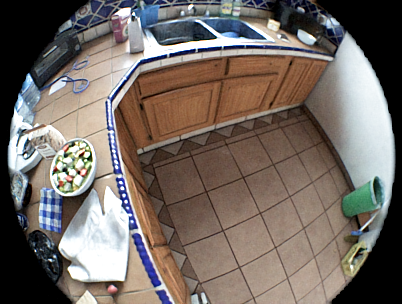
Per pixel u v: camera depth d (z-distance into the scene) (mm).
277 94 1482
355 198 1173
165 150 1540
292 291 1016
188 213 1314
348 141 1390
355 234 1107
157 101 1024
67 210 392
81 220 386
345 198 1365
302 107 1929
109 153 487
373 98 890
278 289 1036
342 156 1529
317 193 1449
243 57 961
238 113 1526
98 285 308
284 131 1741
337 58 1111
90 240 359
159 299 318
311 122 1858
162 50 751
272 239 1248
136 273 346
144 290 328
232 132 1675
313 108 1762
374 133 1005
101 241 364
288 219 1327
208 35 951
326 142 1723
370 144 1089
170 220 1279
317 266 1113
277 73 1224
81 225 380
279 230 1282
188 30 1081
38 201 383
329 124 1601
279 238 1251
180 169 1471
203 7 1023
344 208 1328
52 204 386
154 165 1470
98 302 280
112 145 498
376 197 1025
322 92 1529
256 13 1180
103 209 412
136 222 424
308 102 1804
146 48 768
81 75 666
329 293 941
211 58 906
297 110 1921
